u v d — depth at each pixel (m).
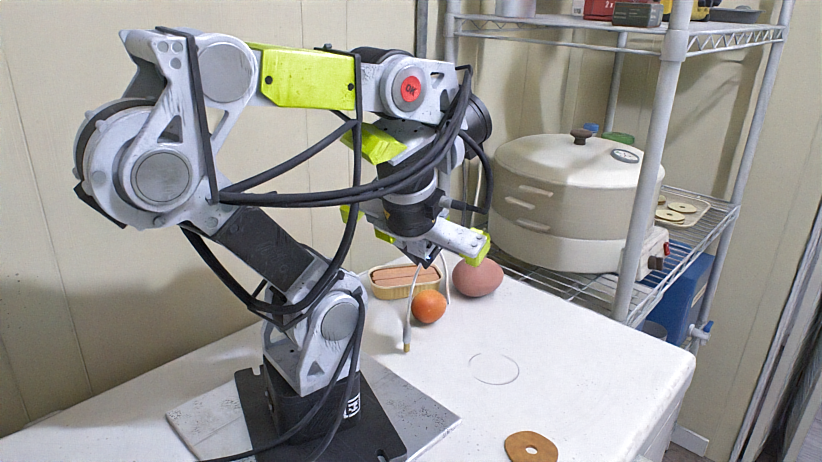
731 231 1.393
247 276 0.787
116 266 0.638
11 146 0.523
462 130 0.503
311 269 0.435
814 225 1.313
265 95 0.361
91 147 0.312
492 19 0.854
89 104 0.566
